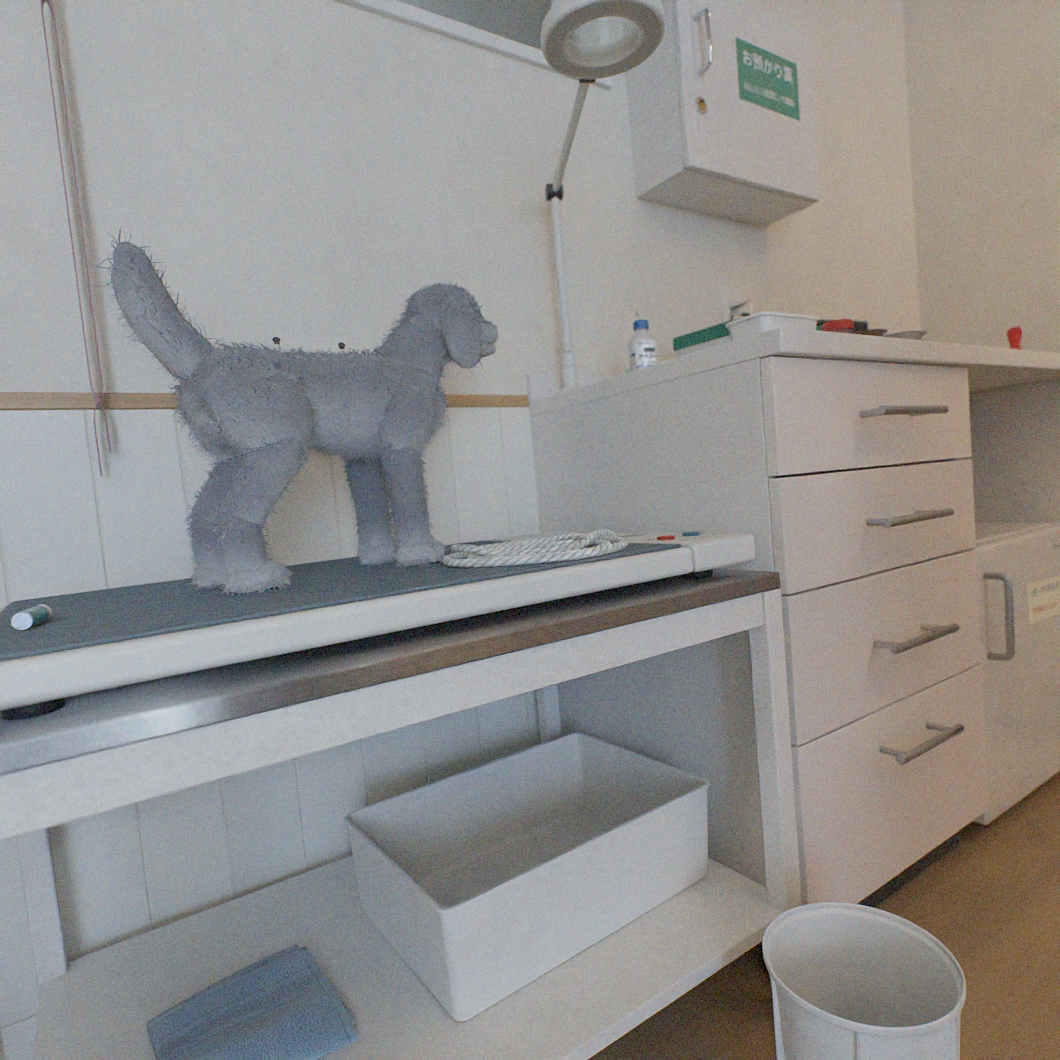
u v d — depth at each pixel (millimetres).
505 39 1218
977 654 1112
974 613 1105
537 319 1273
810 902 865
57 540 865
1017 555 1227
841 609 900
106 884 896
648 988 714
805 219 1725
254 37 995
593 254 1346
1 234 835
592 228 1345
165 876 934
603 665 661
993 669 1176
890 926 686
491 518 1218
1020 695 1236
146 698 476
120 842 905
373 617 549
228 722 475
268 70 1006
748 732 911
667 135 1318
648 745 1084
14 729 428
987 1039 786
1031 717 1262
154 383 926
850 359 911
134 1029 722
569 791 1107
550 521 1243
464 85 1186
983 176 1854
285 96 1020
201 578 705
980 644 1117
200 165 956
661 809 838
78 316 878
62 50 868
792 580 842
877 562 947
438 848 968
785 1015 617
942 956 634
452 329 806
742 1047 806
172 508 937
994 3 1790
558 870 749
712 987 905
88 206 884
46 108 859
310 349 1042
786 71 1441
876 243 1905
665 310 1456
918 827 1011
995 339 1873
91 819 887
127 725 437
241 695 475
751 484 862
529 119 1261
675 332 1472
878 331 971
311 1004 712
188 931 887
